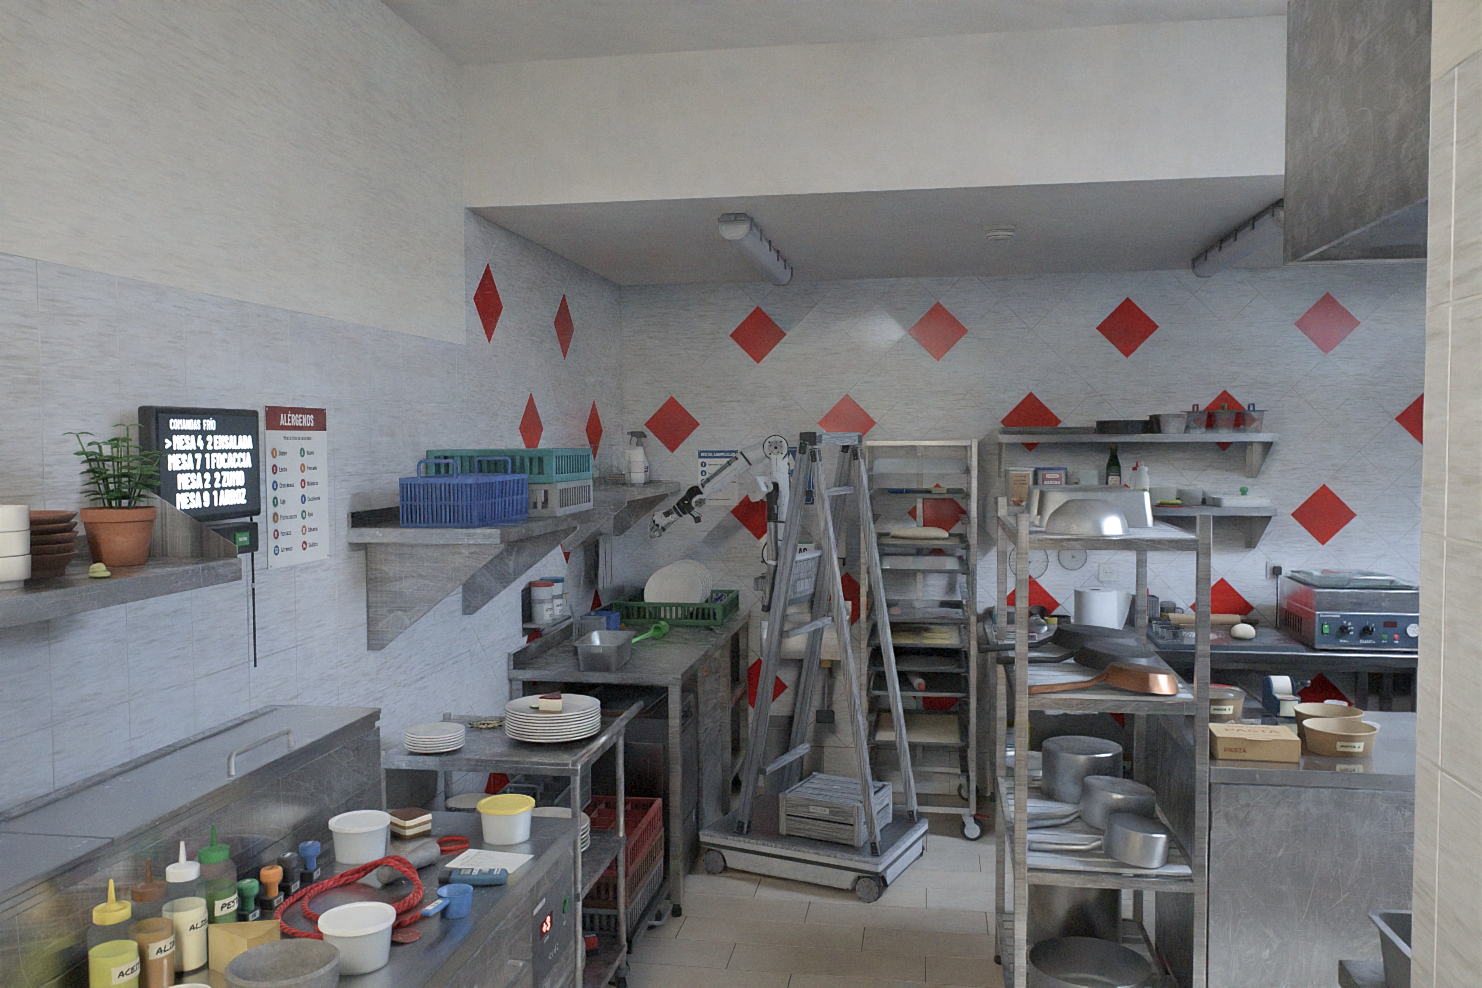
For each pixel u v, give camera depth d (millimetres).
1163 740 3569
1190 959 3189
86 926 1726
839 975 3778
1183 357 5421
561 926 2516
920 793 5712
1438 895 1040
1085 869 3009
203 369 2498
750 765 4594
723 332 5774
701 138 3737
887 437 5665
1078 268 5350
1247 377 5379
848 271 5407
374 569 3218
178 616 2417
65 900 1683
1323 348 5319
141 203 2300
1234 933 2981
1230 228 4346
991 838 5064
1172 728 3436
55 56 2074
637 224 4202
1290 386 5351
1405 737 3253
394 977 1829
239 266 2626
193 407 2346
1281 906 2959
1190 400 5425
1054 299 5505
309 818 2344
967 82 3592
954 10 3387
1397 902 2913
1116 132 3527
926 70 3610
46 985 1648
